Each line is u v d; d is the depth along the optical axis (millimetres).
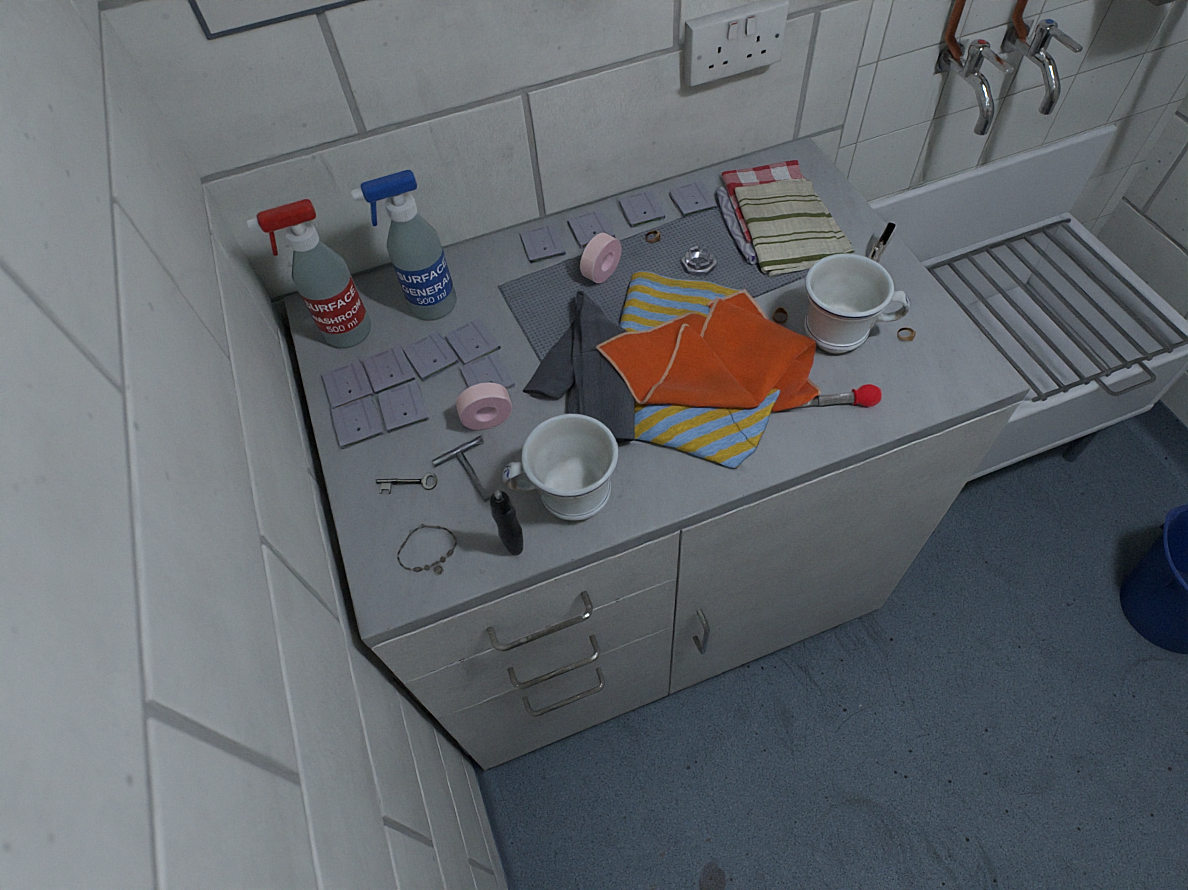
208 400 716
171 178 866
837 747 1652
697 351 1073
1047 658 1726
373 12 932
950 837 1549
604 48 1076
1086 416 1644
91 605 403
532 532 966
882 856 1538
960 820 1565
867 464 1041
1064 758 1615
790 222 1196
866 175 1465
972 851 1534
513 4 984
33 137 539
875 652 1755
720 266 1188
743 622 1413
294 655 700
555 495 881
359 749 799
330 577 941
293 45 928
